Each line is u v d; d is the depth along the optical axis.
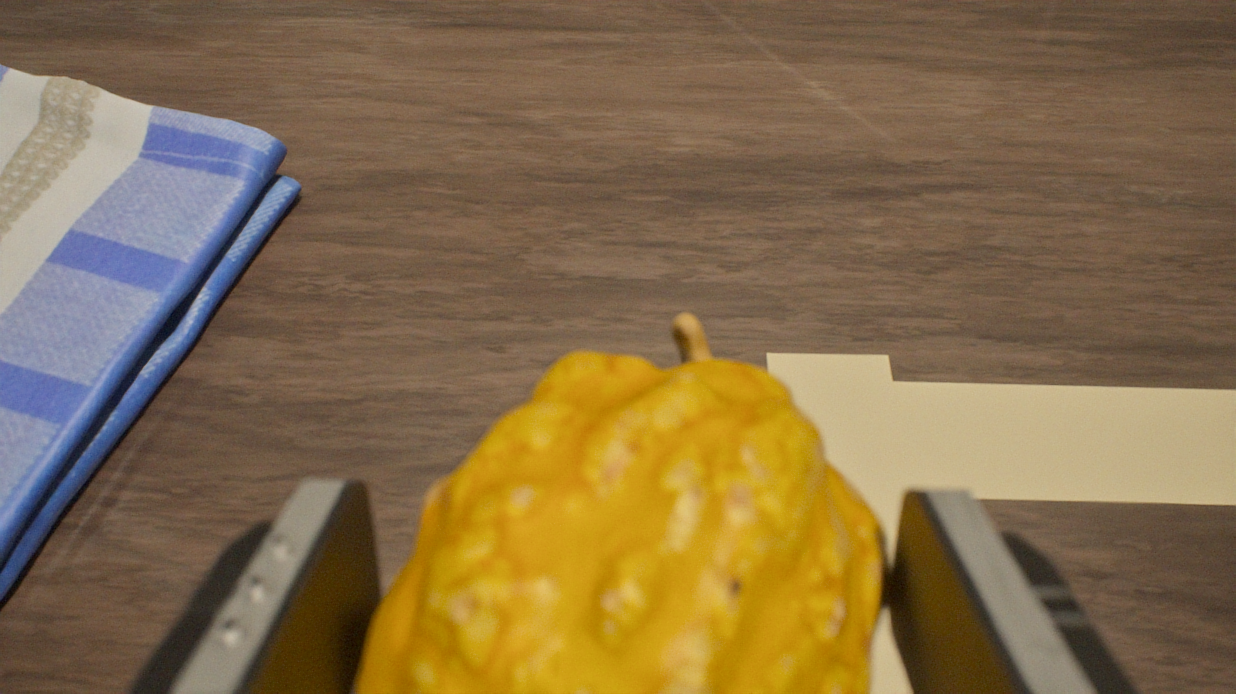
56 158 0.291
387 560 0.243
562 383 0.118
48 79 0.299
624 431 0.103
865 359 0.278
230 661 0.082
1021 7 0.365
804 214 0.307
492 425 0.264
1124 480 0.259
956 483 0.257
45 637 0.230
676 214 0.306
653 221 0.304
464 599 0.093
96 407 0.245
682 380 0.108
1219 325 0.287
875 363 0.277
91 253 0.270
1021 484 0.258
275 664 0.084
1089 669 0.086
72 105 0.295
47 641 0.230
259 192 0.288
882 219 0.307
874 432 0.265
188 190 0.282
